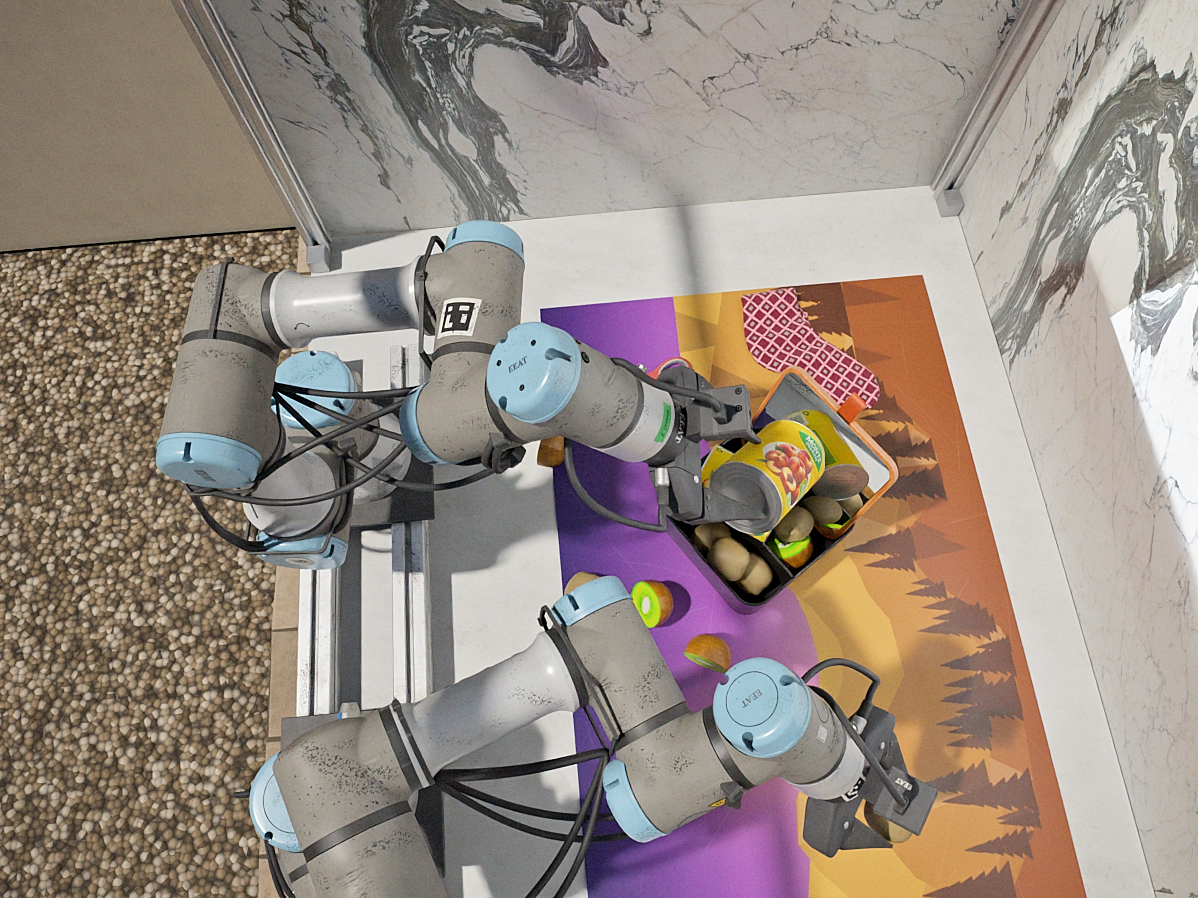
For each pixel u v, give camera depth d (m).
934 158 1.223
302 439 0.883
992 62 1.058
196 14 0.863
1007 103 1.087
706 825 0.961
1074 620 1.039
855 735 0.592
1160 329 0.844
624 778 0.601
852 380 1.156
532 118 1.080
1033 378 1.095
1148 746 0.921
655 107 1.082
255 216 2.285
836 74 1.056
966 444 1.123
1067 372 1.017
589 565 1.073
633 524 0.635
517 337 0.548
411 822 0.569
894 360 1.170
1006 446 1.124
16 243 2.305
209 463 0.631
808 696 0.568
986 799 0.964
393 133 1.080
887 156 1.210
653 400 0.609
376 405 1.081
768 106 1.098
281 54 0.949
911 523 1.085
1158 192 0.826
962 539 1.076
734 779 0.578
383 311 0.658
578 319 1.203
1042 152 1.022
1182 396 0.822
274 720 1.864
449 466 1.128
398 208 1.218
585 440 0.590
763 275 1.227
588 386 0.549
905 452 1.121
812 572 1.065
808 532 1.011
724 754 0.577
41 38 1.703
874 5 0.962
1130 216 0.872
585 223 1.265
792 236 1.250
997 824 0.954
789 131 1.145
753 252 1.241
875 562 1.068
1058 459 1.054
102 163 2.051
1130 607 0.934
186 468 0.642
